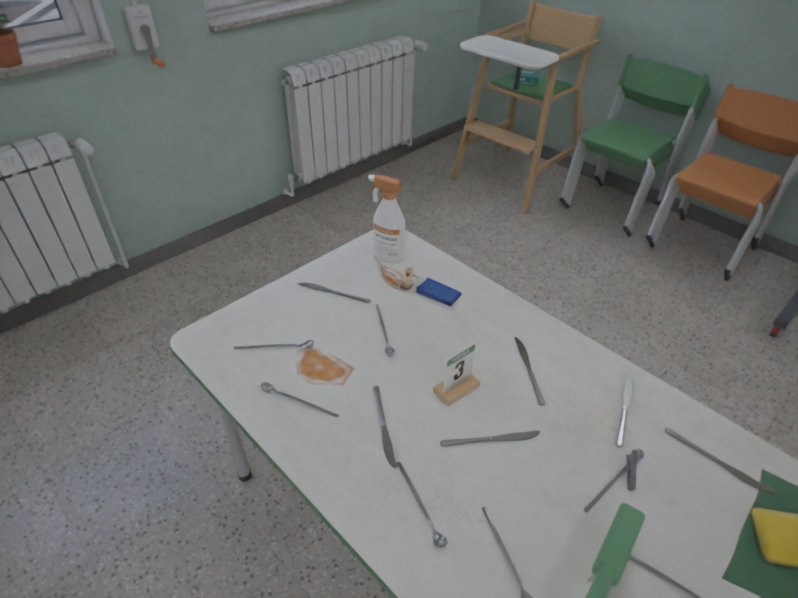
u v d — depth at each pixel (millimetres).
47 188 2048
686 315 2444
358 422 1219
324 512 1062
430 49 3263
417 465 1141
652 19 2722
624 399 1270
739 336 2350
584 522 1054
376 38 2943
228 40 2386
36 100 1999
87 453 1884
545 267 2689
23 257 2108
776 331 2286
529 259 2736
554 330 1444
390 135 3196
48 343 2266
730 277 2614
